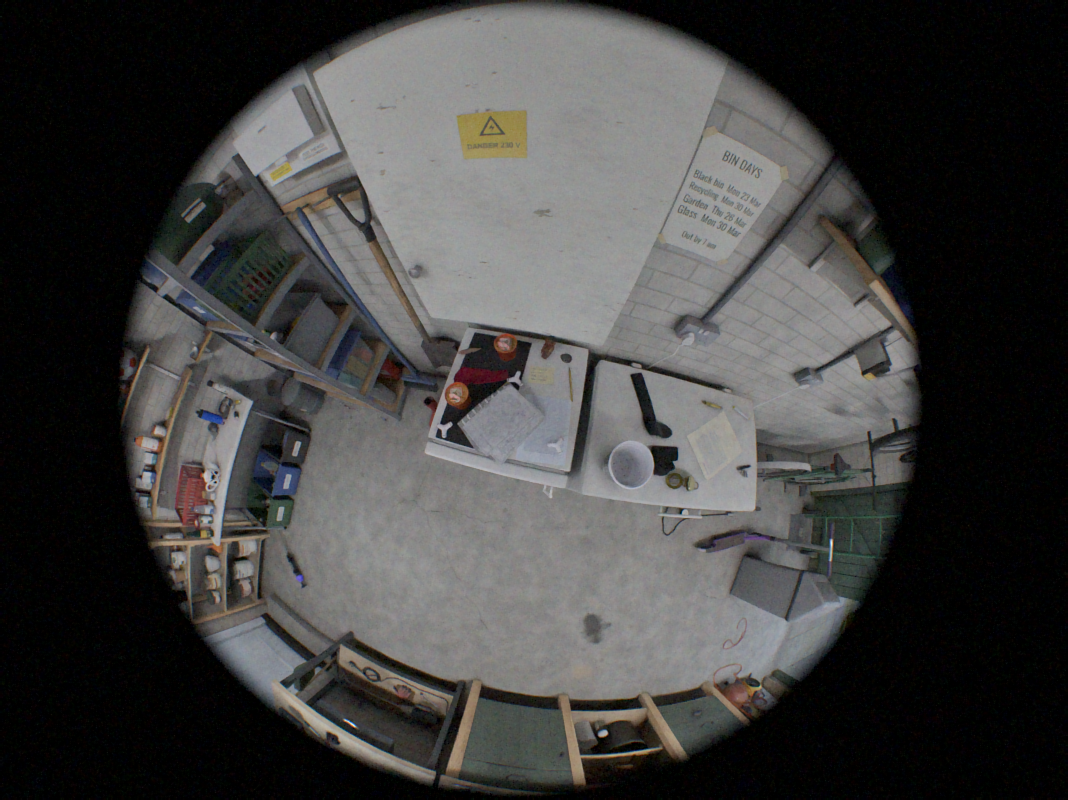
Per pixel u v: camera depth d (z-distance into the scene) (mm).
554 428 831
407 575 1316
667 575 1254
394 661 1017
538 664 1051
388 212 343
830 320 363
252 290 533
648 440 812
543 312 571
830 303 323
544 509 1490
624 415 849
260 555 1238
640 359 990
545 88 136
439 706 756
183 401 715
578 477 856
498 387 888
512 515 1481
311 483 1543
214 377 981
